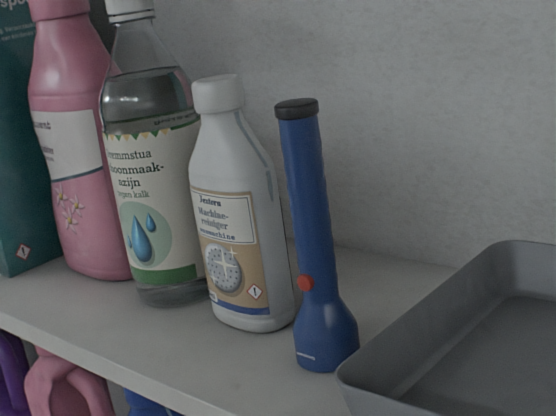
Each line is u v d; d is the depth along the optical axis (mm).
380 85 594
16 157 690
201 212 518
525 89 512
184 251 566
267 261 504
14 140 687
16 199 695
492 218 562
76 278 674
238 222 496
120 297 619
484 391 409
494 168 548
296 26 633
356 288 572
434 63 554
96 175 623
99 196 628
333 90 627
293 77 653
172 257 565
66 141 621
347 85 616
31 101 644
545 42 491
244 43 680
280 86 667
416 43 559
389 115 597
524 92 513
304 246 446
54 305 621
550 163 516
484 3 512
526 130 521
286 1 631
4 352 923
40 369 818
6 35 669
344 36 602
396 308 531
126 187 556
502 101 527
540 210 533
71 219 654
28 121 696
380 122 605
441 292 463
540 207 532
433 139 576
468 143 556
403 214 619
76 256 670
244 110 707
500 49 515
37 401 830
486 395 405
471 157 558
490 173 551
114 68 617
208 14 699
